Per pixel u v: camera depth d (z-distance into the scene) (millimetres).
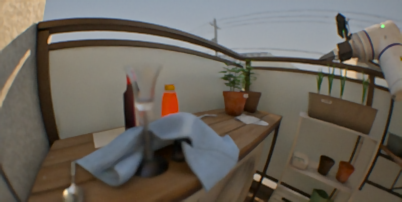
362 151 233
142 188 179
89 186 173
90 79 394
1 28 68
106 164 198
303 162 538
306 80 542
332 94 402
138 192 171
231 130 410
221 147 252
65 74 337
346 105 254
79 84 376
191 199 320
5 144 114
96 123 448
